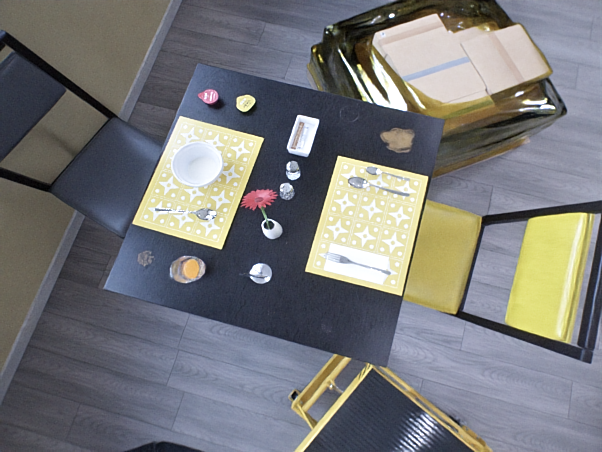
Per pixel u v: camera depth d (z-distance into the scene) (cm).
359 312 81.9
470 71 111.4
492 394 145.7
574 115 172.8
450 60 112.3
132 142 122.5
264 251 85.2
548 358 148.6
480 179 166.1
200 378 148.1
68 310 154.7
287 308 82.2
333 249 84.4
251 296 82.9
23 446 143.1
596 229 160.4
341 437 86.4
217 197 87.8
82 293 156.2
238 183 88.5
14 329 143.3
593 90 175.7
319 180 89.0
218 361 149.5
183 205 87.4
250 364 149.1
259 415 144.8
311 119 89.3
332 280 83.6
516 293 90.8
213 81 95.5
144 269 84.5
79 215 159.6
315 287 83.2
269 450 142.0
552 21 184.7
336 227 85.8
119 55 155.9
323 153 90.6
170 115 174.8
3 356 141.9
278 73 179.4
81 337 152.2
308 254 85.0
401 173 88.7
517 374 147.3
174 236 86.2
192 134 91.6
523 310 86.6
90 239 161.5
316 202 87.8
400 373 147.8
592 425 142.9
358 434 86.5
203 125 92.1
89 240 161.4
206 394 146.7
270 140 91.5
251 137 91.2
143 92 177.8
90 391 147.4
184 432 143.7
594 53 180.3
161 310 154.3
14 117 98.6
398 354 149.5
